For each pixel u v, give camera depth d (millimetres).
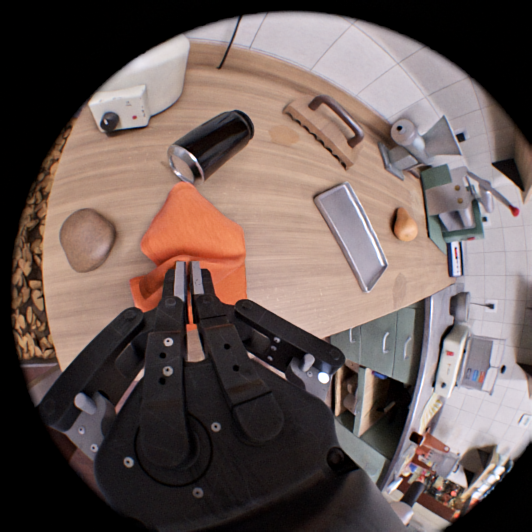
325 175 303
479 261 744
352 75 212
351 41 116
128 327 50
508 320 582
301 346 74
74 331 120
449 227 598
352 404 1313
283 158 257
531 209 350
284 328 80
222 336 60
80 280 126
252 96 214
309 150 282
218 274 146
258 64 176
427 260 568
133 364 55
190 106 166
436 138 259
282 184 259
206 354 68
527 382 390
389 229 414
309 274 291
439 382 711
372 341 960
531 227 380
